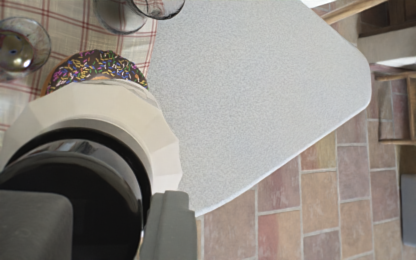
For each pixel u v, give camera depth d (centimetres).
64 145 11.5
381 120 228.4
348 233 199.1
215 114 51.3
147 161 14.1
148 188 13.3
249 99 55.0
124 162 12.3
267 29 58.7
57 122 14.8
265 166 55.2
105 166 11.0
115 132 13.5
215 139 50.8
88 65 38.9
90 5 43.1
